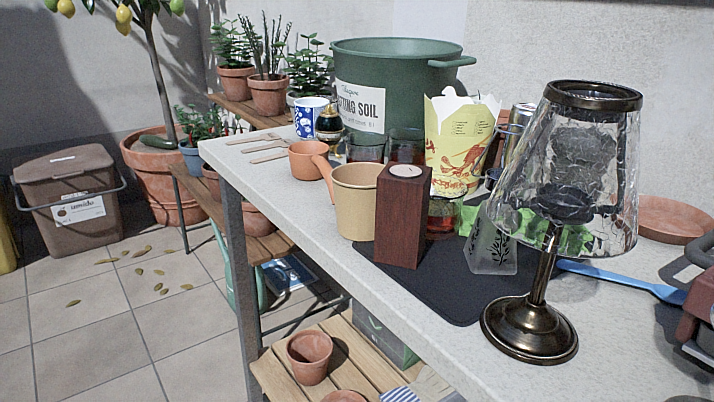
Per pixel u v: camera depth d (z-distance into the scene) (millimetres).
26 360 1539
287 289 1883
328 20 1437
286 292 1872
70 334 1652
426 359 465
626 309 498
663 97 724
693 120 698
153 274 1986
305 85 1358
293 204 715
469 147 704
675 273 560
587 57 806
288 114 1682
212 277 1972
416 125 873
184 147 1851
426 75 824
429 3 1076
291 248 1377
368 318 1298
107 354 1568
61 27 2122
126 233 2295
